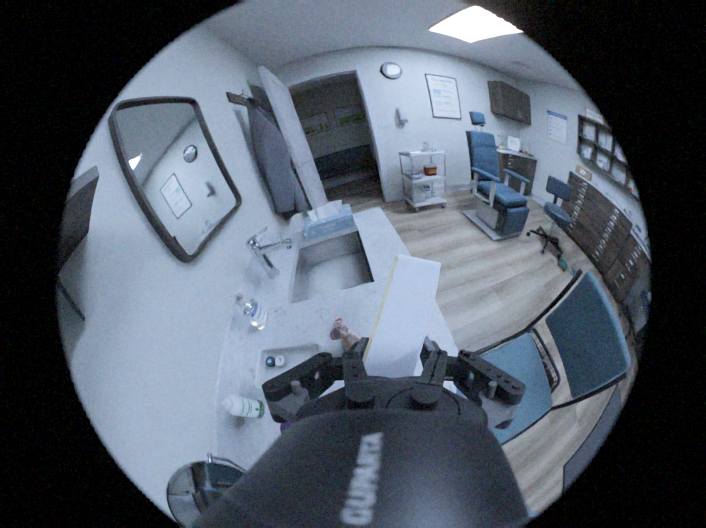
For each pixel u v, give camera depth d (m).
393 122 1.569
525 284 1.017
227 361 0.351
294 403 0.068
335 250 0.806
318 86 1.870
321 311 0.472
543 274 0.985
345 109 2.365
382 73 1.007
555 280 0.885
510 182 1.718
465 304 1.118
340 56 0.790
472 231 1.609
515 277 1.097
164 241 0.229
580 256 0.824
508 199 1.090
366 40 0.539
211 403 0.249
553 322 0.326
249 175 0.682
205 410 0.220
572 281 0.251
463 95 1.105
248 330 0.486
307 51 0.623
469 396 0.072
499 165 1.559
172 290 0.249
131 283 0.133
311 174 1.628
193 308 0.306
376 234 0.647
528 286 0.993
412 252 1.612
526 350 0.427
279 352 0.407
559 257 0.979
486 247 1.409
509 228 1.244
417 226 1.874
